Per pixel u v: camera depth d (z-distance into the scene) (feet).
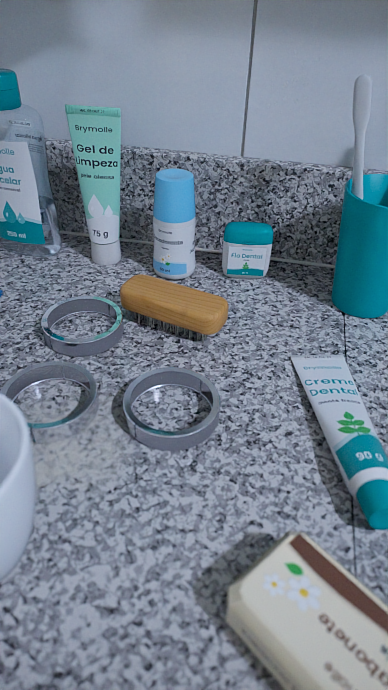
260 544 0.902
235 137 1.573
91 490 0.982
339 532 0.925
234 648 0.767
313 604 0.725
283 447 1.080
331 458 1.059
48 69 1.568
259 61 1.427
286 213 1.622
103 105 1.600
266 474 1.023
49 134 1.701
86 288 1.559
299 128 1.516
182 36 1.430
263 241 1.532
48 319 1.361
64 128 1.676
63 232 1.848
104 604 0.813
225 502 0.969
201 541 0.904
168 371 1.188
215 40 1.418
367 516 0.892
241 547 0.897
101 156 1.471
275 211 1.626
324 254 1.683
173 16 1.403
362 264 1.347
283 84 1.450
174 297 1.331
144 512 0.947
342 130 1.493
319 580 0.752
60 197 1.767
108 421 1.126
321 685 0.645
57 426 1.044
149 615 0.802
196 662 0.750
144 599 0.821
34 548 0.885
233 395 1.202
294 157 1.573
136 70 1.513
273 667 0.707
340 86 1.422
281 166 1.533
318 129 1.506
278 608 0.719
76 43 1.503
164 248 1.539
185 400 1.184
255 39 1.395
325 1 1.307
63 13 1.459
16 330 1.382
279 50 1.399
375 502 0.885
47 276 1.610
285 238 1.678
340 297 1.469
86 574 0.851
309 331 1.412
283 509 0.960
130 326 1.409
